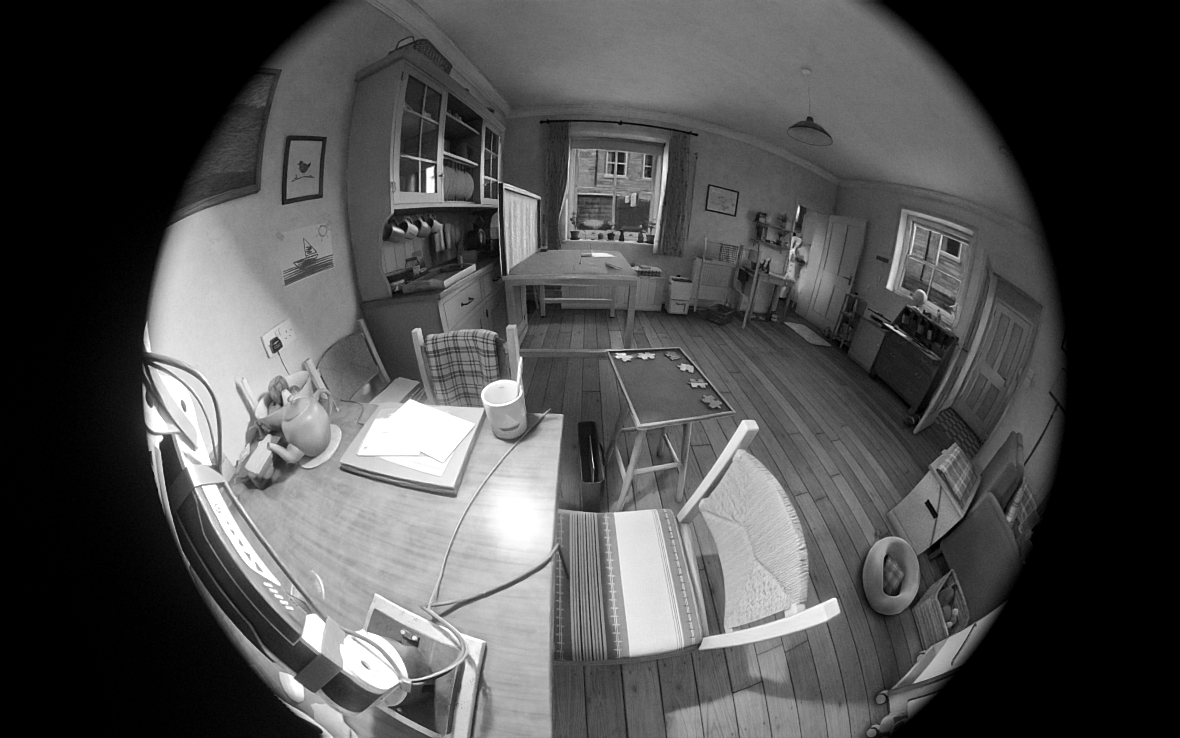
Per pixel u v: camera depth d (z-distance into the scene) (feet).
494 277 5.344
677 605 1.363
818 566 2.468
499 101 5.693
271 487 0.750
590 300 9.738
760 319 11.647
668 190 9.007
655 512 2.078
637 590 1.483
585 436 4.253
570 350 6.275
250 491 0.583
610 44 3.018
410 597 0.694
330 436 1.295
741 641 0.826
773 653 1.541
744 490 1.439
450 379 2.709
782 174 8.571
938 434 4.295
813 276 11.890
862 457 4.208
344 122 1.259
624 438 4.961
